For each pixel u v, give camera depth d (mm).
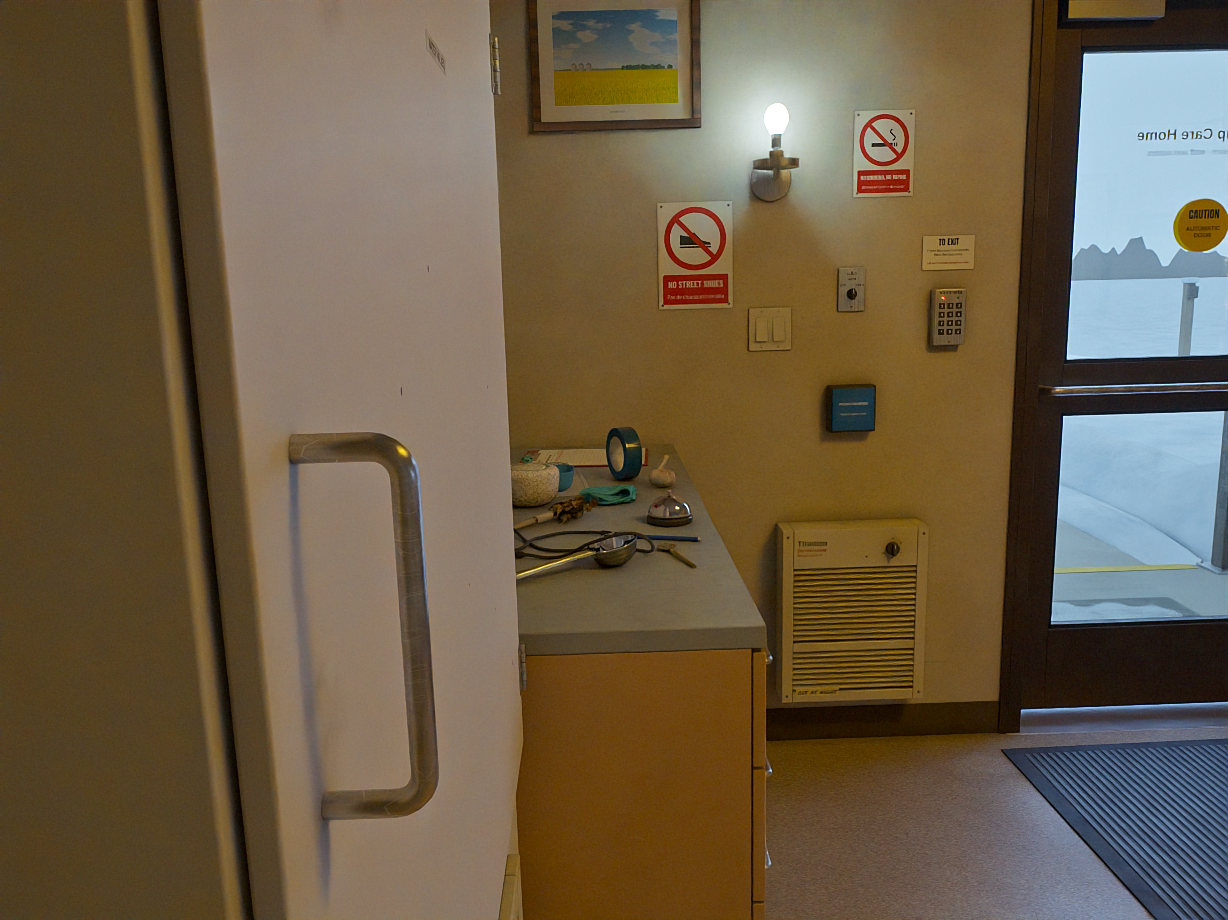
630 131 2530
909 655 2715
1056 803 2457
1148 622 2934
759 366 2648
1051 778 2573
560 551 1615
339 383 380
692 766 1290
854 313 2626
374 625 427
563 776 1289
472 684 747
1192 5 2605
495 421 987
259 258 292
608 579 1465
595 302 2608
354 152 416
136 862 285
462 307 757
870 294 2618
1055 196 2691
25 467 263
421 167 586
